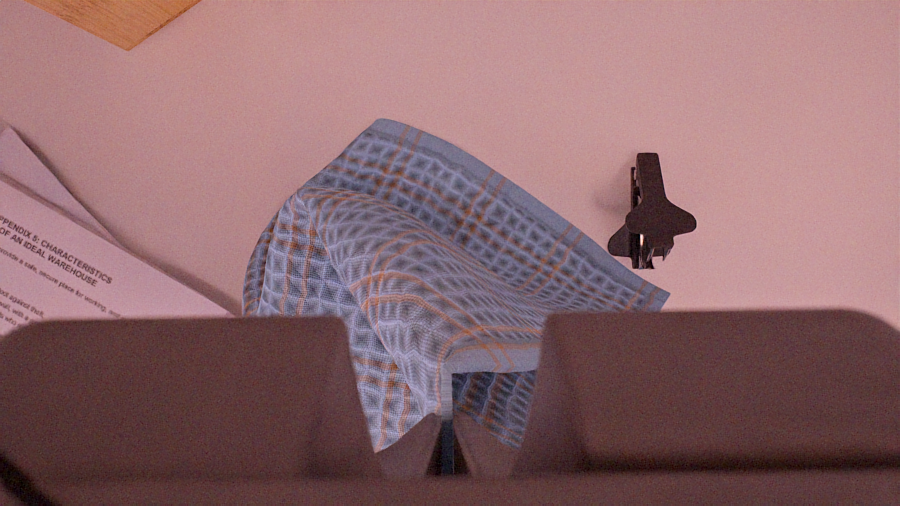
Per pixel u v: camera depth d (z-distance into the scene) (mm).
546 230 401
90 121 408
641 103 399
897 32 393
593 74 399
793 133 397
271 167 406
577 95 399
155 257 411
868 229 399
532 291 373
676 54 397
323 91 403
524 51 399
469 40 400
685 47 396
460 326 180
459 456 116
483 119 402
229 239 409
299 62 403
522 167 402
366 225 247
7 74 408
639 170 377
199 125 406
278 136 405
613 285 391
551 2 397
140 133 408
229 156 407
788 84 396
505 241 400
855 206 398
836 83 395
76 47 406
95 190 410
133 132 408
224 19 403
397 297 198
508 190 401
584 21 397
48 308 391
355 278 229
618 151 400
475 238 401
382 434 310
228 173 407
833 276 400
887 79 394
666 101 398
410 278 202
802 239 400
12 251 389
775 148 398
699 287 403
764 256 401
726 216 400
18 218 388
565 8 397
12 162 399
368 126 404
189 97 406
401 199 401
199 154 407
